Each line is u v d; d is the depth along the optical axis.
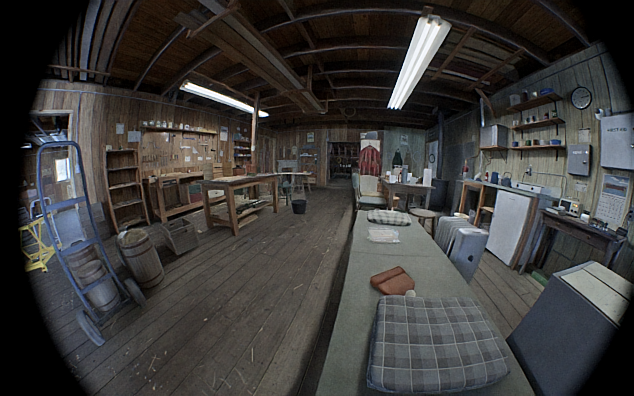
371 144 2.919
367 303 0.530
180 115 2.239
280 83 2.018
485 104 1.797
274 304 0.898
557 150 0.603
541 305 0.149
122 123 1.042
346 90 3.178
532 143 0.977
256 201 2.706
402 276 0.647
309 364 0.513
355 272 0.732
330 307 0.918
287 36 1.372
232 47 0.993
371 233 1.163
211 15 0.693
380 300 0.441
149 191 1.792
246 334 0.624
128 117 1.122
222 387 0.288
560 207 0.536
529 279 0.712
